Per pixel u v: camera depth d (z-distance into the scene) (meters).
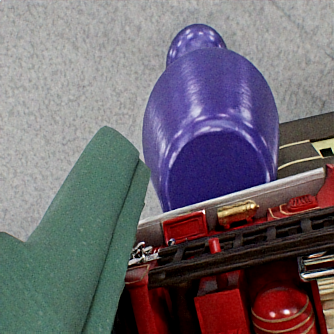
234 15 0.240
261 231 0.060
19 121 0.270
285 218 0.060
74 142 0.271
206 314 0.059
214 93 0.098
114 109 0.262
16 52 0.256
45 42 0.253
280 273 0.068
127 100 0.260
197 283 0.072
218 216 0.078
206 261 0.057
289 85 0.250
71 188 0.051
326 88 0.249
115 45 0.250
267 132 0.096
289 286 0.059
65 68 0.257
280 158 0.210
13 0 0.247
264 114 0.101
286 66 0.247
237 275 0.061
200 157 0.092
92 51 0.253
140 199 0.059
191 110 0.095
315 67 0.246
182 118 0.095
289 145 0.219
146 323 0.062
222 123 0.090
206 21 0.242
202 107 0.094
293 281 0.065
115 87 0.258
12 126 0.271
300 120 0.248
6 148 0.276
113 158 0.060
